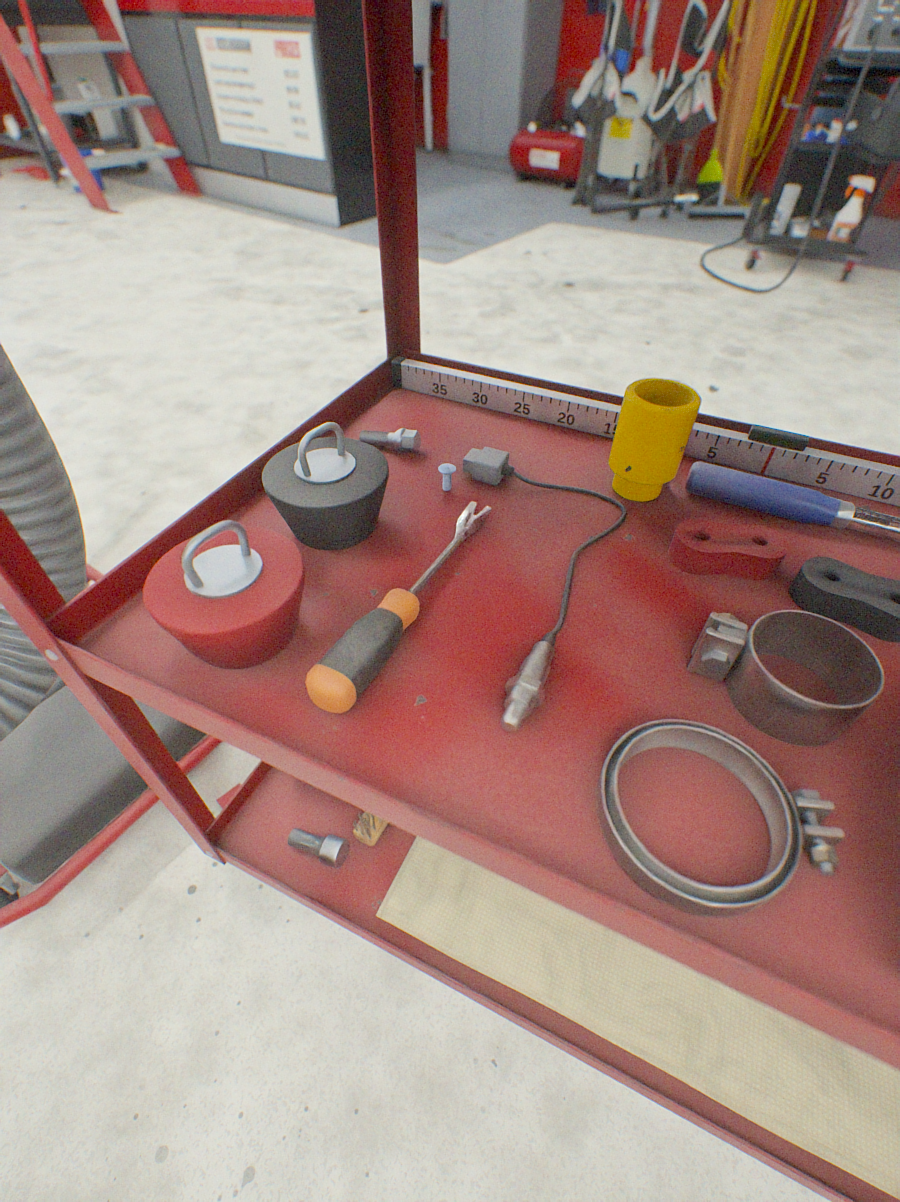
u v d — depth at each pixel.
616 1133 0.603
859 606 0.410
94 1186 0.570
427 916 0.594
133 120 3.749
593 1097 0.622
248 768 0.884
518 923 0.590
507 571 0.457
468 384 0.630
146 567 0.434
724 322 2.185
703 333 2.107
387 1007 0.676
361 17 2.616
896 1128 0.486
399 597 0.402
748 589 0.447
